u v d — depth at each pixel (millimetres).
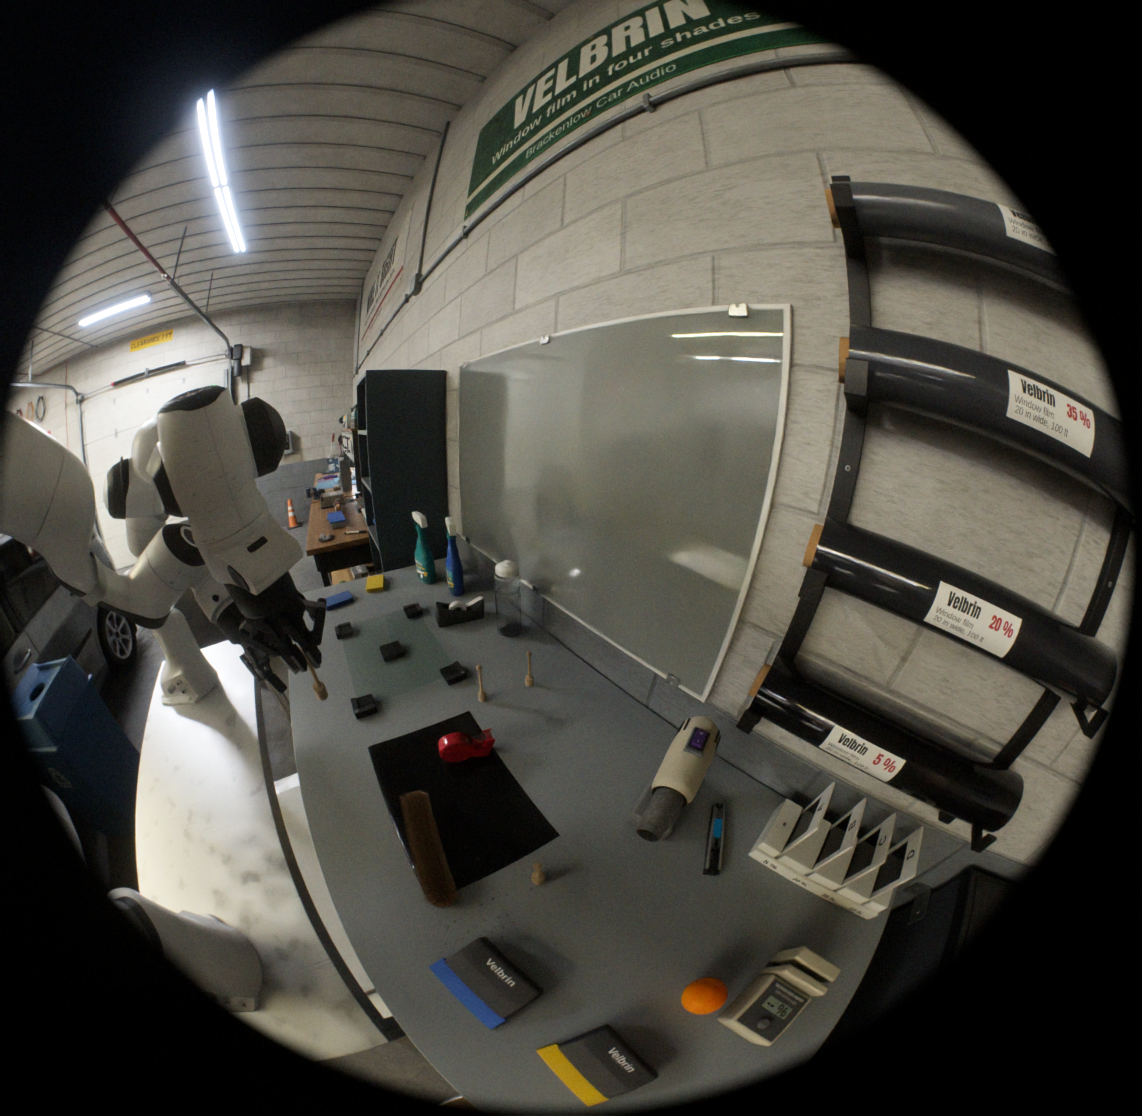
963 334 133
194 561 279
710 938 211
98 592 122
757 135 183
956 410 141
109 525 1802
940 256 107
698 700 583
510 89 448
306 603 301
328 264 2391
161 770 237
